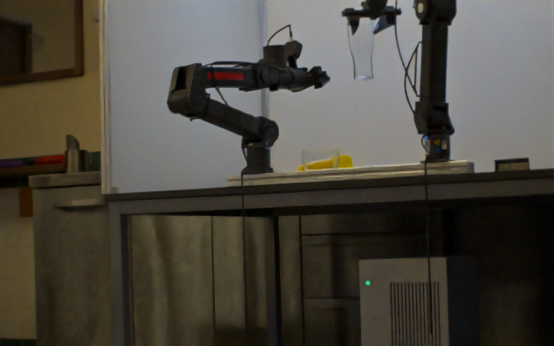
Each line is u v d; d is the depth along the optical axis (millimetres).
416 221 3958
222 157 3690
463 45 3639
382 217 4017
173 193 2995
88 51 5412
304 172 2833
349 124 3816
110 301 4534
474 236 3860
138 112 3274
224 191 2924
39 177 4698
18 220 5566
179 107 2754
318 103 3872
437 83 2697
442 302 2868
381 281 2948
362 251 4047
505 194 2590
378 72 3774
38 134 5532
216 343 4304
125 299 3083
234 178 2925
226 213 3599
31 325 5505
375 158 3768
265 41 3959
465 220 3877
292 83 3006
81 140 5409
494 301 3818
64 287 4642
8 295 5579
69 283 4631
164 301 4417
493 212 3833
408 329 2908
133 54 3266
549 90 3502
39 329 4695
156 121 3356
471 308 3033
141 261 4473
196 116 2788
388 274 2940
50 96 5507
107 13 3126
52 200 4687
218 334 4301
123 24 3228
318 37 3882
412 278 2908
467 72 3630
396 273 2929
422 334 2889
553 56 3500
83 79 5419
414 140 3706
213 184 3630
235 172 3761
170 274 4409
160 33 3400
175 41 3473
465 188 2636
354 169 2771
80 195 4621
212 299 4319
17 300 5551
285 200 2853
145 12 3332
